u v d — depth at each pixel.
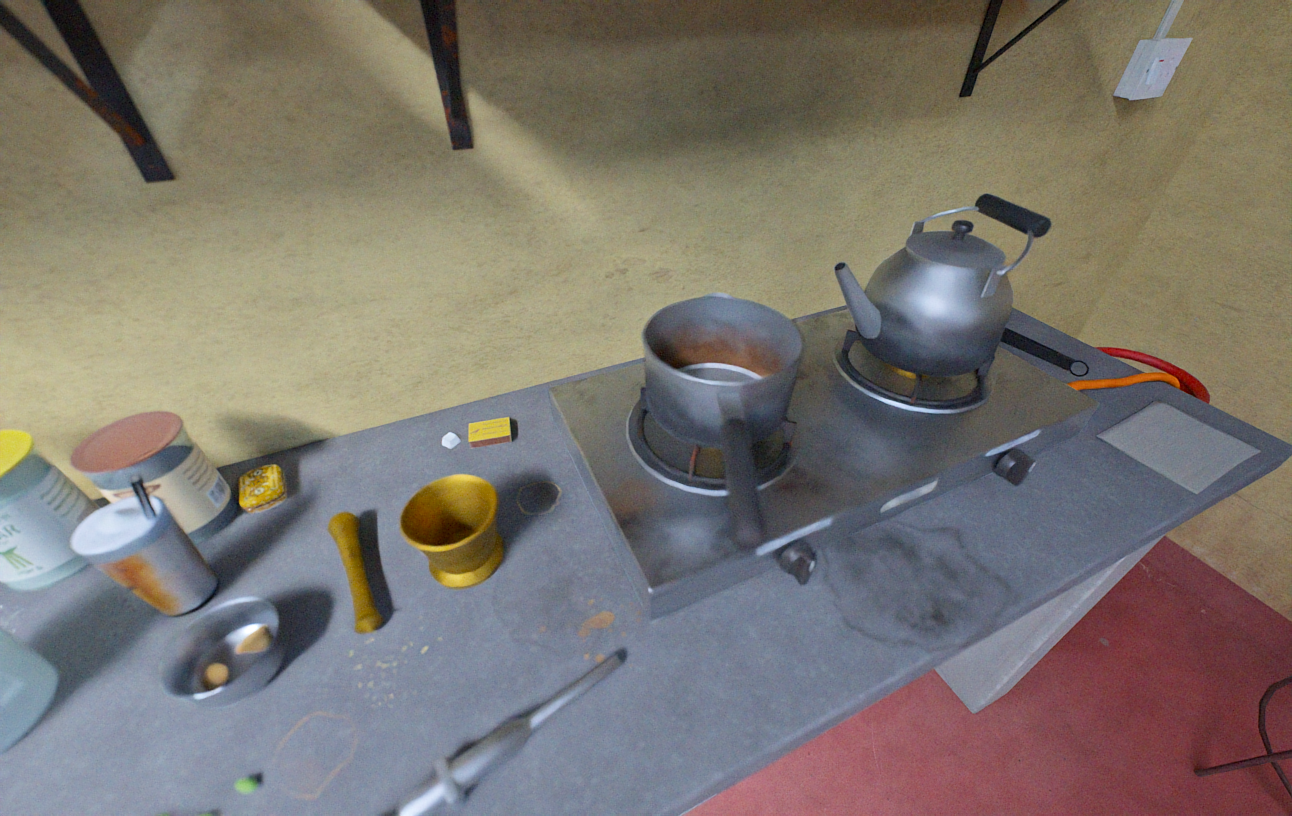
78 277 0.499
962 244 0.579
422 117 0.540
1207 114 1.122
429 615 0.504
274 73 0.475
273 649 0.448
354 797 0.392
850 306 0.603
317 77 0.488
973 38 0.765
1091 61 0.891
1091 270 1.298
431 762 0.410
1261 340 1.149
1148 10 0.878
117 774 0.404
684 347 0.610
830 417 0.615
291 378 0.636
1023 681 1.217
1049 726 1.144
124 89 0.438
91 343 0.533
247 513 0.600
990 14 0.747
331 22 0.471
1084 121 0.971
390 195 0.569
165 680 0.422
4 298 0.486
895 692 1.199
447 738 0.423
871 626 0.495
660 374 0.494
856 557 0.554
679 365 0.620
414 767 0.407
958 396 0.644
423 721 0.432
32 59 0.412
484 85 0.547
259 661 0.433
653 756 0.413
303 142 0.512
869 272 0.961
